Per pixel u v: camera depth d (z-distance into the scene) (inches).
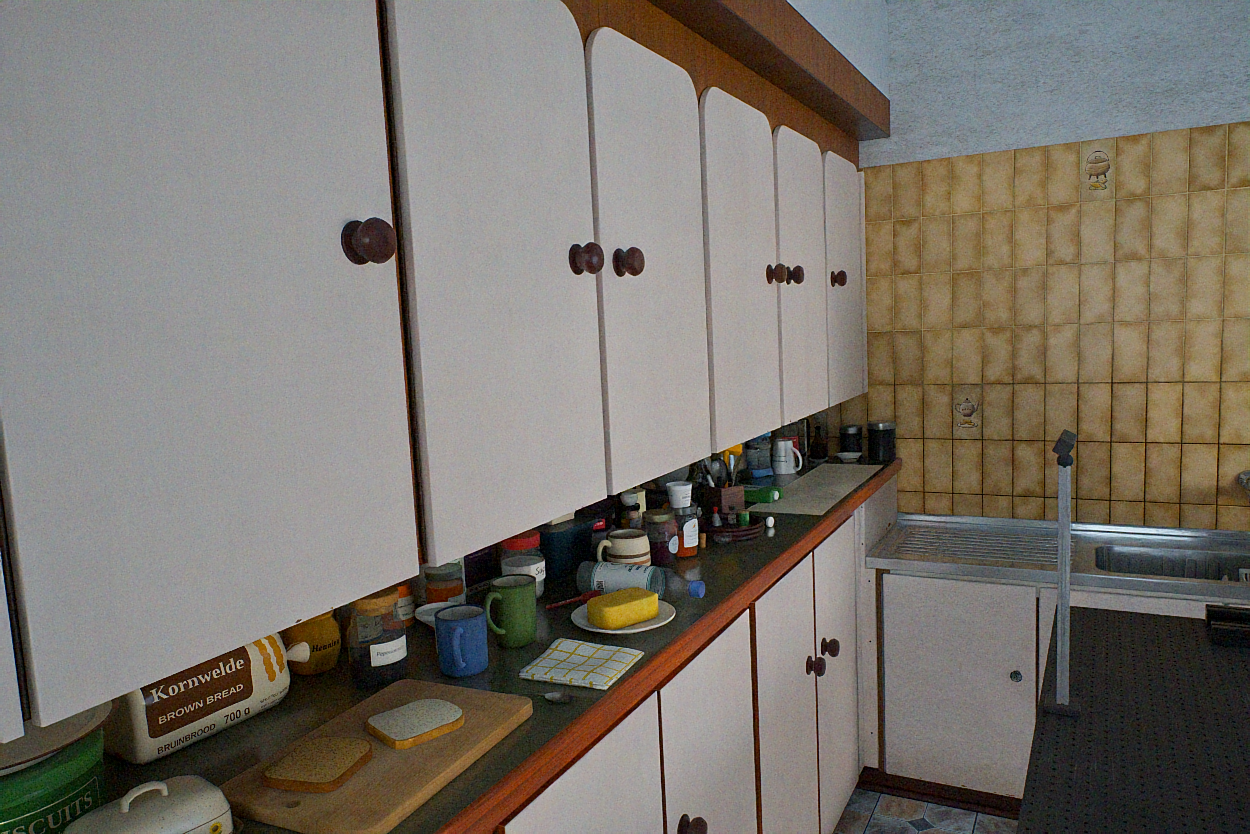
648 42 67.10
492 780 42.66
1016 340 120.53
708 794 68.37
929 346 125.82
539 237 52.98
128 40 30.39
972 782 109.53
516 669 56.33
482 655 55.95
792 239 97.17
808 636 92.09
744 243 83.91
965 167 120.78
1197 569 108.68
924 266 124.79
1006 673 106.07
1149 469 115.17
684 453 72.14
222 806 37.98
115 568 30.20
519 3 50.87
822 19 94.09
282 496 36.39
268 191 35.60
